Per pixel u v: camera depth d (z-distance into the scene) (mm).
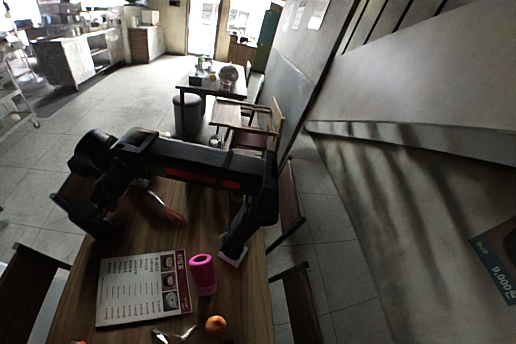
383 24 1337
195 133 2058
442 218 885
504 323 422
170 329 377
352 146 1861
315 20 1042
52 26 2306
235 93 1526
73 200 469
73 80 1936
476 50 264
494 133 591
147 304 399
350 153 1889
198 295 463
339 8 778
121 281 414
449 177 867
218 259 558
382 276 1268
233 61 3115
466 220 737
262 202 252
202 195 715
